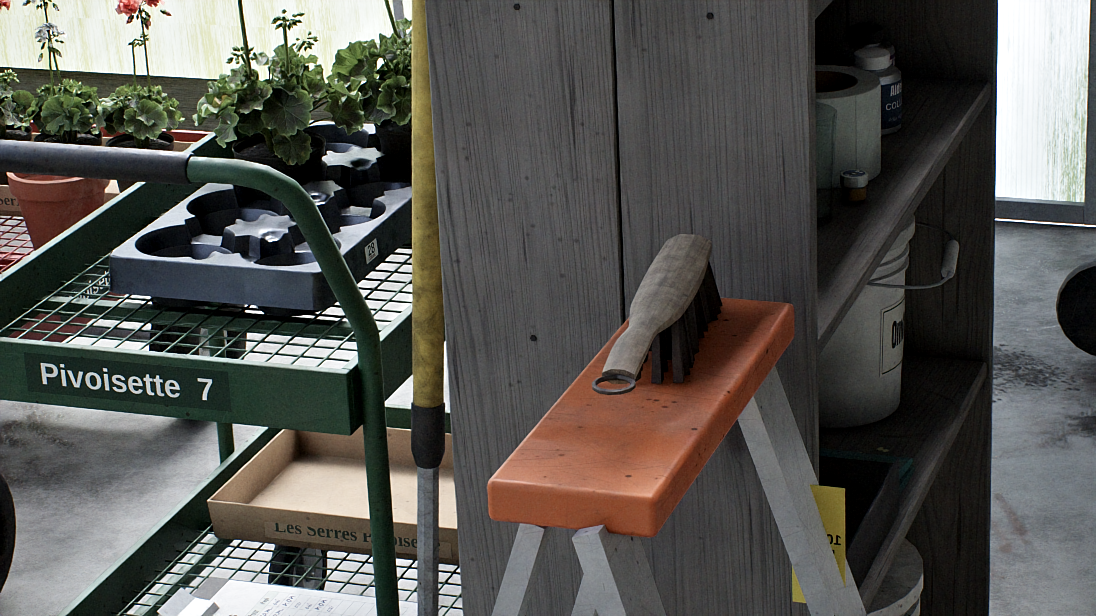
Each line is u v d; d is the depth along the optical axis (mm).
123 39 5894
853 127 2889
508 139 2506
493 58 2482
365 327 2766
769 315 2373
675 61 2424
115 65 5928
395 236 3191
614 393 2065
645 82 2441
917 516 3489
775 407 2431
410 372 2949
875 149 2922
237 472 3642
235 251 3134
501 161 2516
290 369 2804
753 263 2468
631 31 2428
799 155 2417
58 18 5927
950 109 3153
